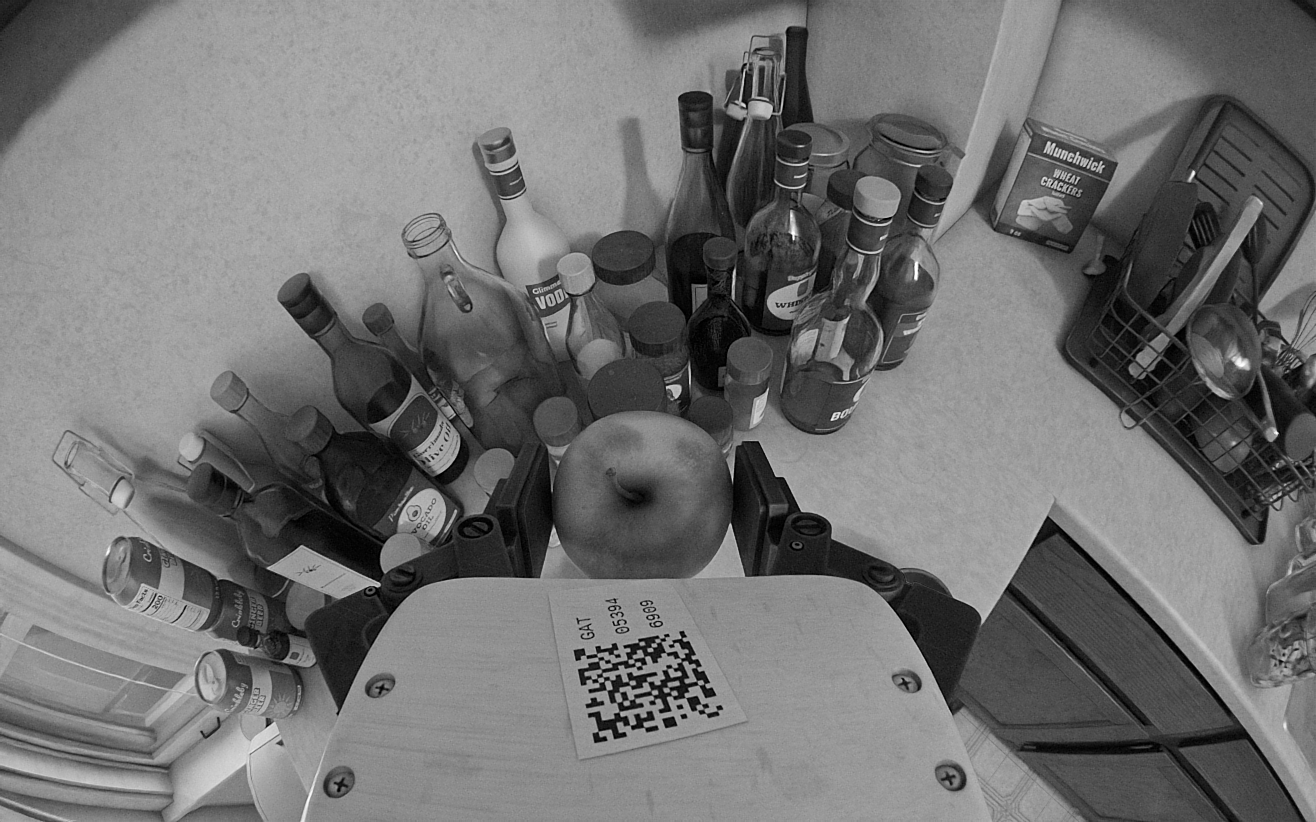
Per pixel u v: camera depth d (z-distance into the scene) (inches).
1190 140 16.80
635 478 5.75
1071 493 18.03
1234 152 14.51
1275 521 14.03
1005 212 26.07
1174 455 17.56
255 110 10.66
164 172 9.48
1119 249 26.38
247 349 15.16
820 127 23.24
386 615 3.79
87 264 8.71
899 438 20.61
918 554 17.80
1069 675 22.68
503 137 15.40
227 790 29.68
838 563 4.43
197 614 12.38
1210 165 16.52
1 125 3.95
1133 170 22.51
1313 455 10.49
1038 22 18.23
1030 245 26.79
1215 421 15.74
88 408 10.66
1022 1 15.22
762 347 18.36
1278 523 13.88
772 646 2.87
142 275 10.55
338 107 12.60
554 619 3.10
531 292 20.28
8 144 4.48
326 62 11.32
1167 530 15.98
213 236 11.95
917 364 22.59
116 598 9.50
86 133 6.69
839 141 22.38
